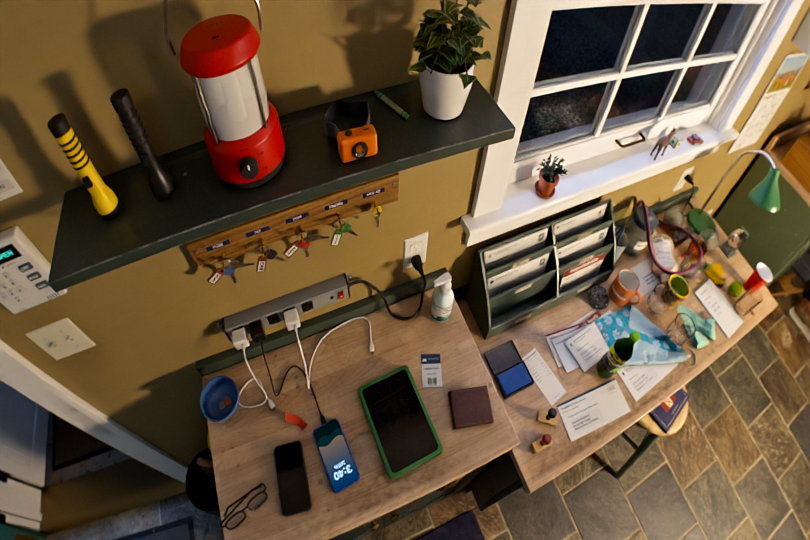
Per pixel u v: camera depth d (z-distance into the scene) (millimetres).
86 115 489
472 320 1304
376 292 1138
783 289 2234
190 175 560
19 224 539
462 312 1320
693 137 1250
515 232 1223
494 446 958
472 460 940
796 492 1595
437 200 960
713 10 917
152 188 516
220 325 949
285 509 861
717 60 1095
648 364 1217
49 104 451
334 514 869
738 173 1807
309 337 1108
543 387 1183
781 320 2165
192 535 1551
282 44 554
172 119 557
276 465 913
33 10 369
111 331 803
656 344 1254
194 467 1317
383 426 968
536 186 1104
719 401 1896
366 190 815
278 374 1047
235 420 976
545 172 1013
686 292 1286
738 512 1581
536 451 1065
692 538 1541
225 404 988
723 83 1206
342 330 1122
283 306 956
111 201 501
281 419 984
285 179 555
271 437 958
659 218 1568
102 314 758
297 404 1006
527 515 1645
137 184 551
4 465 1349
